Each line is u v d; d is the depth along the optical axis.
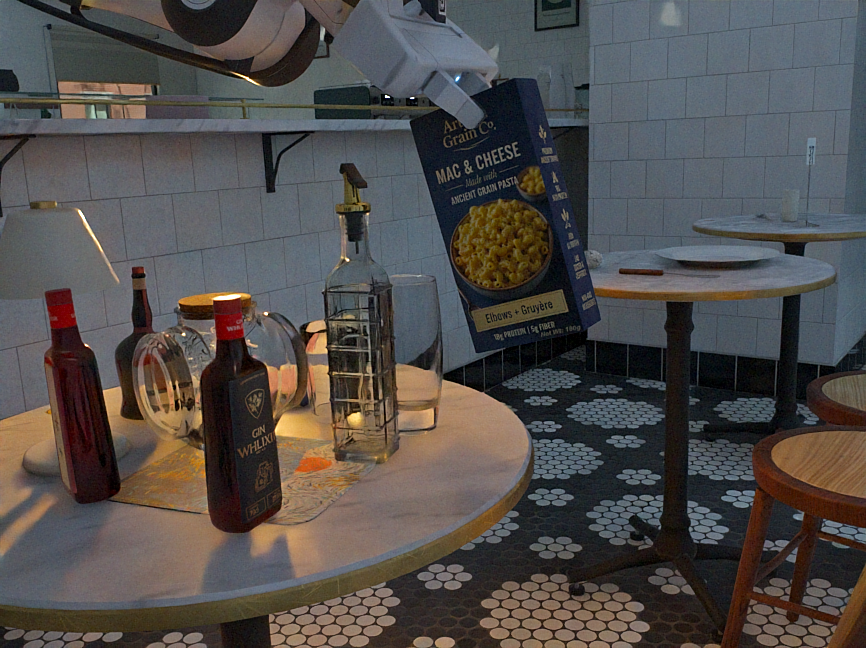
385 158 2.929
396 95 0.641
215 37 0.716
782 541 2.203
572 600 1.956
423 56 0.638
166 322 2.254
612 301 3.715
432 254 3.211
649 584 2.015
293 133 2.390
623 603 1.937
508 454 0.785
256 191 2.466
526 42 9.052
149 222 2.183
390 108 2.652
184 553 0.618
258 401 0.640
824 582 1.998
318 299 2.722
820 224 2.538
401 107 2.696
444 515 0.662
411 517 0.661
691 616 1.877
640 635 1.812
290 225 2.590
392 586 2.046
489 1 9.209
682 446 1.920
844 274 3.253
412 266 3.115
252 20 0.718
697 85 3.331
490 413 0.905
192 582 0.576
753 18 3.169
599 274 1.795
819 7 3.038
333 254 2.759
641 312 3.648
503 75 9.284
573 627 1.849
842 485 1.410
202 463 0.791
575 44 8.744
